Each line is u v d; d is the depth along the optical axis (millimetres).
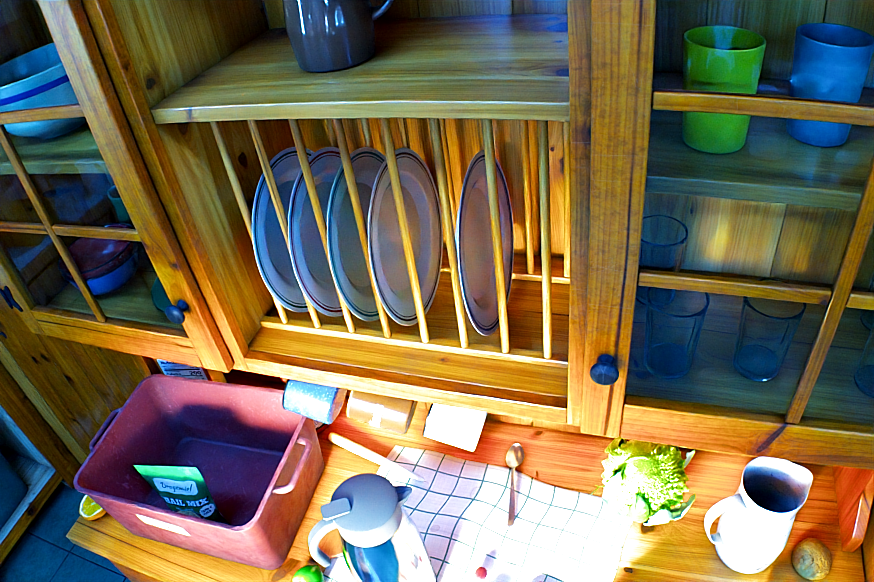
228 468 1281
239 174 844
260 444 1299
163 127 692
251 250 893
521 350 814
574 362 689
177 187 719
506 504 1142
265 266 825
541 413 764
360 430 1325
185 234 751
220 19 757
